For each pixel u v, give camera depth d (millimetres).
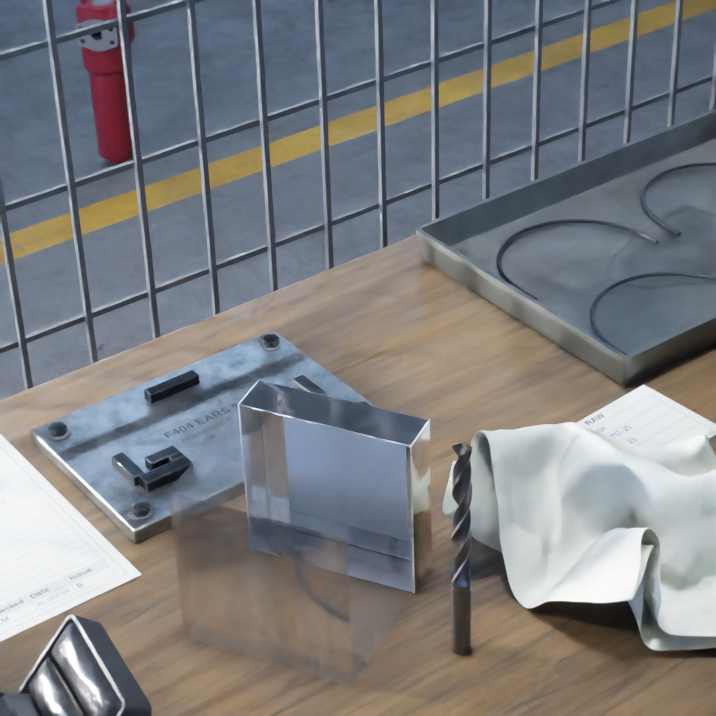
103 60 3016
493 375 1149
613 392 1129
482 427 1102
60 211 3019
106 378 1159
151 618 965
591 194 1343
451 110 3299
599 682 915
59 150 3209
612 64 3447
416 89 3378
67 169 1154
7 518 1040
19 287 2816
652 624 946
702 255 1264
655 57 3468
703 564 962
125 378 1158
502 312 1212
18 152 3207
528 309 1186
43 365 2629
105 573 996
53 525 1033
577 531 993
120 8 1125
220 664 934
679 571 962
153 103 3360
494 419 1109
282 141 3213
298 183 3079
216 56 3530
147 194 3061
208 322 1212
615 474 975
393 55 3510
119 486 1046
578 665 926
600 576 927
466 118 3270
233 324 1209
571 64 3452
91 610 972
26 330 2710
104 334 2695
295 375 1138
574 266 1257
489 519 970
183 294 2785
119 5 1124
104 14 2986
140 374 1161
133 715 841
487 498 966
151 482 1038
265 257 2872
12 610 973
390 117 3282
